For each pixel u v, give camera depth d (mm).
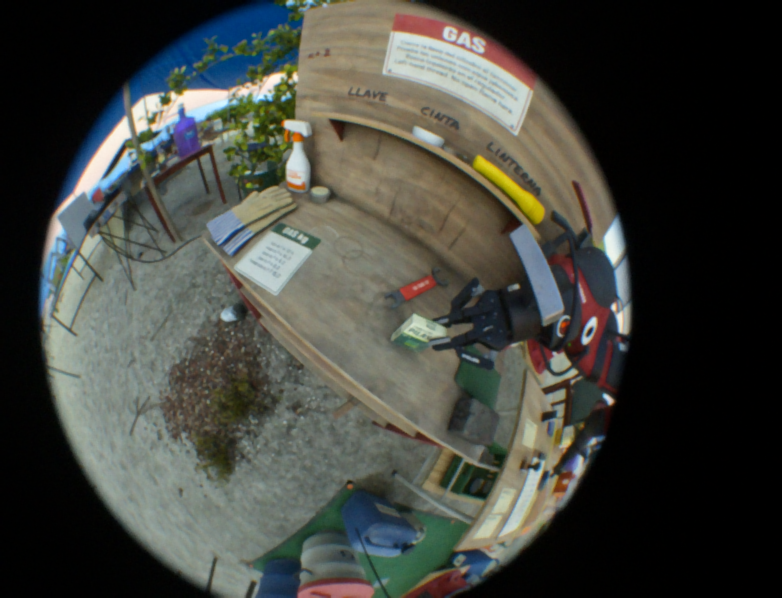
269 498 558
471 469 391
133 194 1597
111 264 1025
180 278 1092
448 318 225
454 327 329
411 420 239
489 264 316
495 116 91
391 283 359
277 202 403
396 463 726
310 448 744
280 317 298
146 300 947
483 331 169
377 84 178
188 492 413
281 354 961
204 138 1366
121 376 595
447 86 106
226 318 914
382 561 304
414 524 393
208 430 679
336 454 741
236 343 945
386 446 776
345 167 405
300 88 248
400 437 803
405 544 242
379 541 273
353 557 269
